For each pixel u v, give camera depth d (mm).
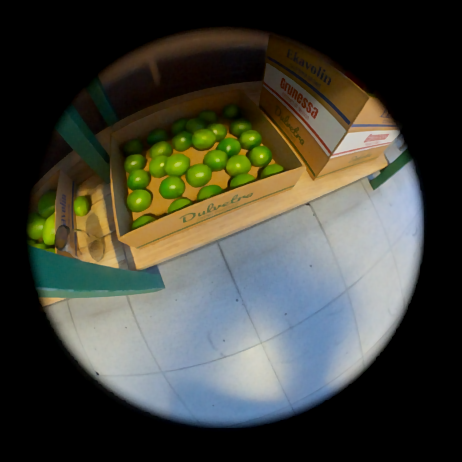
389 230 491
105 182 379
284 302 435
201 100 356
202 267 462
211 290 446
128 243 280
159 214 348
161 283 428
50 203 300
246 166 339
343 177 386
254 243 480
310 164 361
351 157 322
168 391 347
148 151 395
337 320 412
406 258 456
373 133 238
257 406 332
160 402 329
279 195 366
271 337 408
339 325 407
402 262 452
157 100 493
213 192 313
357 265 458
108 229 344
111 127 442
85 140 231
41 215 295
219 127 363
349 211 510
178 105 344
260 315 427
